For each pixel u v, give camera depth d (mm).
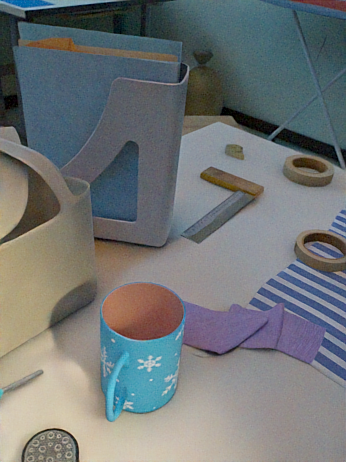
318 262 815
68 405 571
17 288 563
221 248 854
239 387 611
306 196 1033
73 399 578
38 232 540
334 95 2851
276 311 705
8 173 544
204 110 3107
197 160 1135
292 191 1047
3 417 551
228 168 1113
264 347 658
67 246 609
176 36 3437
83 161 750
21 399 573
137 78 679
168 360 534
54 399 576
